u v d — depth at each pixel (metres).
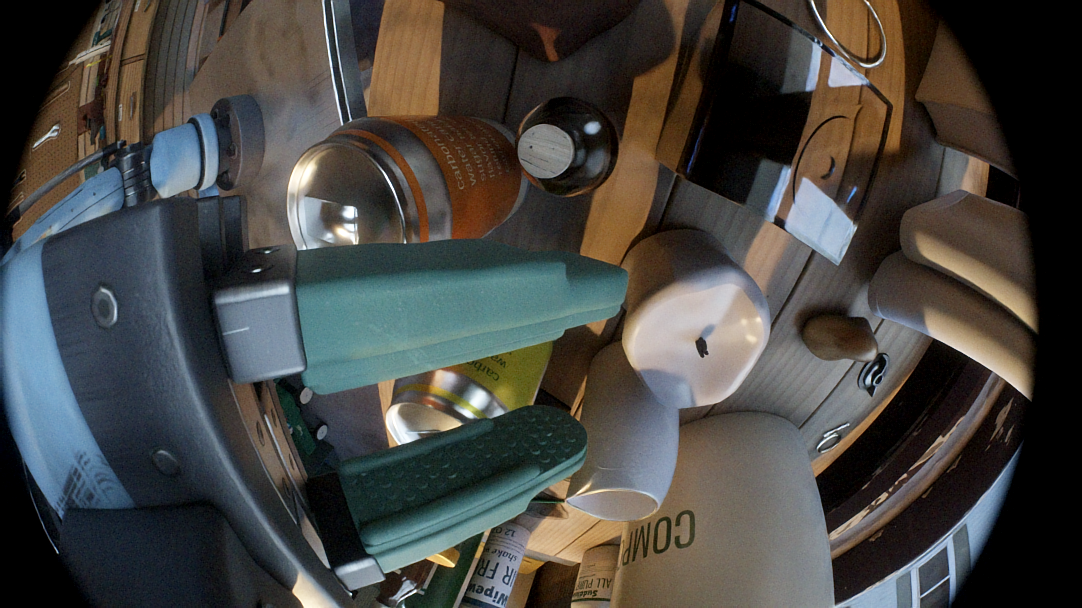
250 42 0.247
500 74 0.151
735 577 0.113
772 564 0.107
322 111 0.293
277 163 0.351
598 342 0.226
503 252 0.059
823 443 0.204
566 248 0.197
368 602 5.347
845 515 0.163
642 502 0.157
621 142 0.155
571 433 0.097
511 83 0.157
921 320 0.070
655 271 0.136
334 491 0.066
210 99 0.316
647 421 0.153
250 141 0.310
